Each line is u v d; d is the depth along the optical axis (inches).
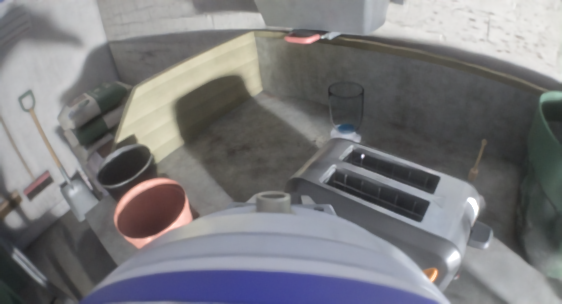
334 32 21.73
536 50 16.49
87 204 70.98
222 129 33.61
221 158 29.23
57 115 65.13
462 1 19.36
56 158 64.03
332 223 2.32
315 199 14.51
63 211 72.31
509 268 14.39
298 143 29.60
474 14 19.28
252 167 27.54
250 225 2.08
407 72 26.11
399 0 22.89
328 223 2.29
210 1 38.43
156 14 48.62
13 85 50.13
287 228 2.04
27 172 59.64
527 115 19.32
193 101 31.61
